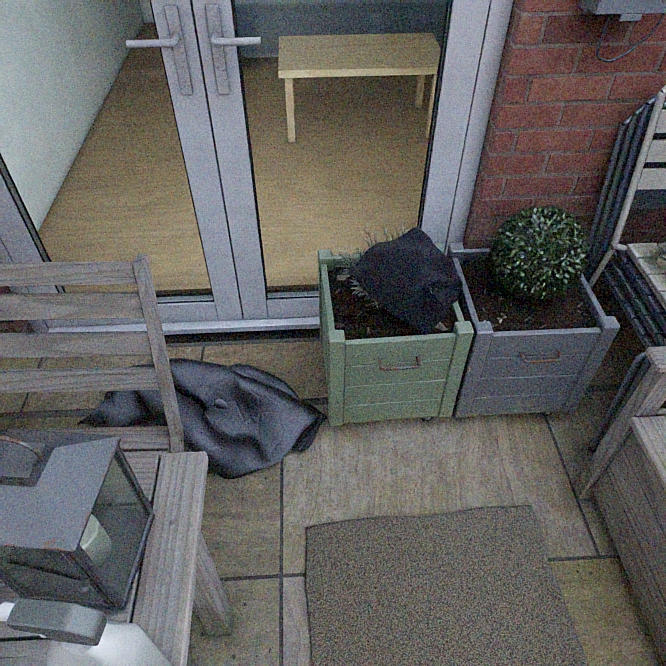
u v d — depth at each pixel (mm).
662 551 1314
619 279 1668
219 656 1405
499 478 1746
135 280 1086
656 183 1526
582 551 1589
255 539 1613
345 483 1735
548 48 1433
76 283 1086
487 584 1520
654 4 1270
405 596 1499
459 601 1491
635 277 1583
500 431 1866
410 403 1748
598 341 1577
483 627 1447
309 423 1817
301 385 2000
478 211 1784
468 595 1501
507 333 1547
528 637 1430
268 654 1409
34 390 1225
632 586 1446
